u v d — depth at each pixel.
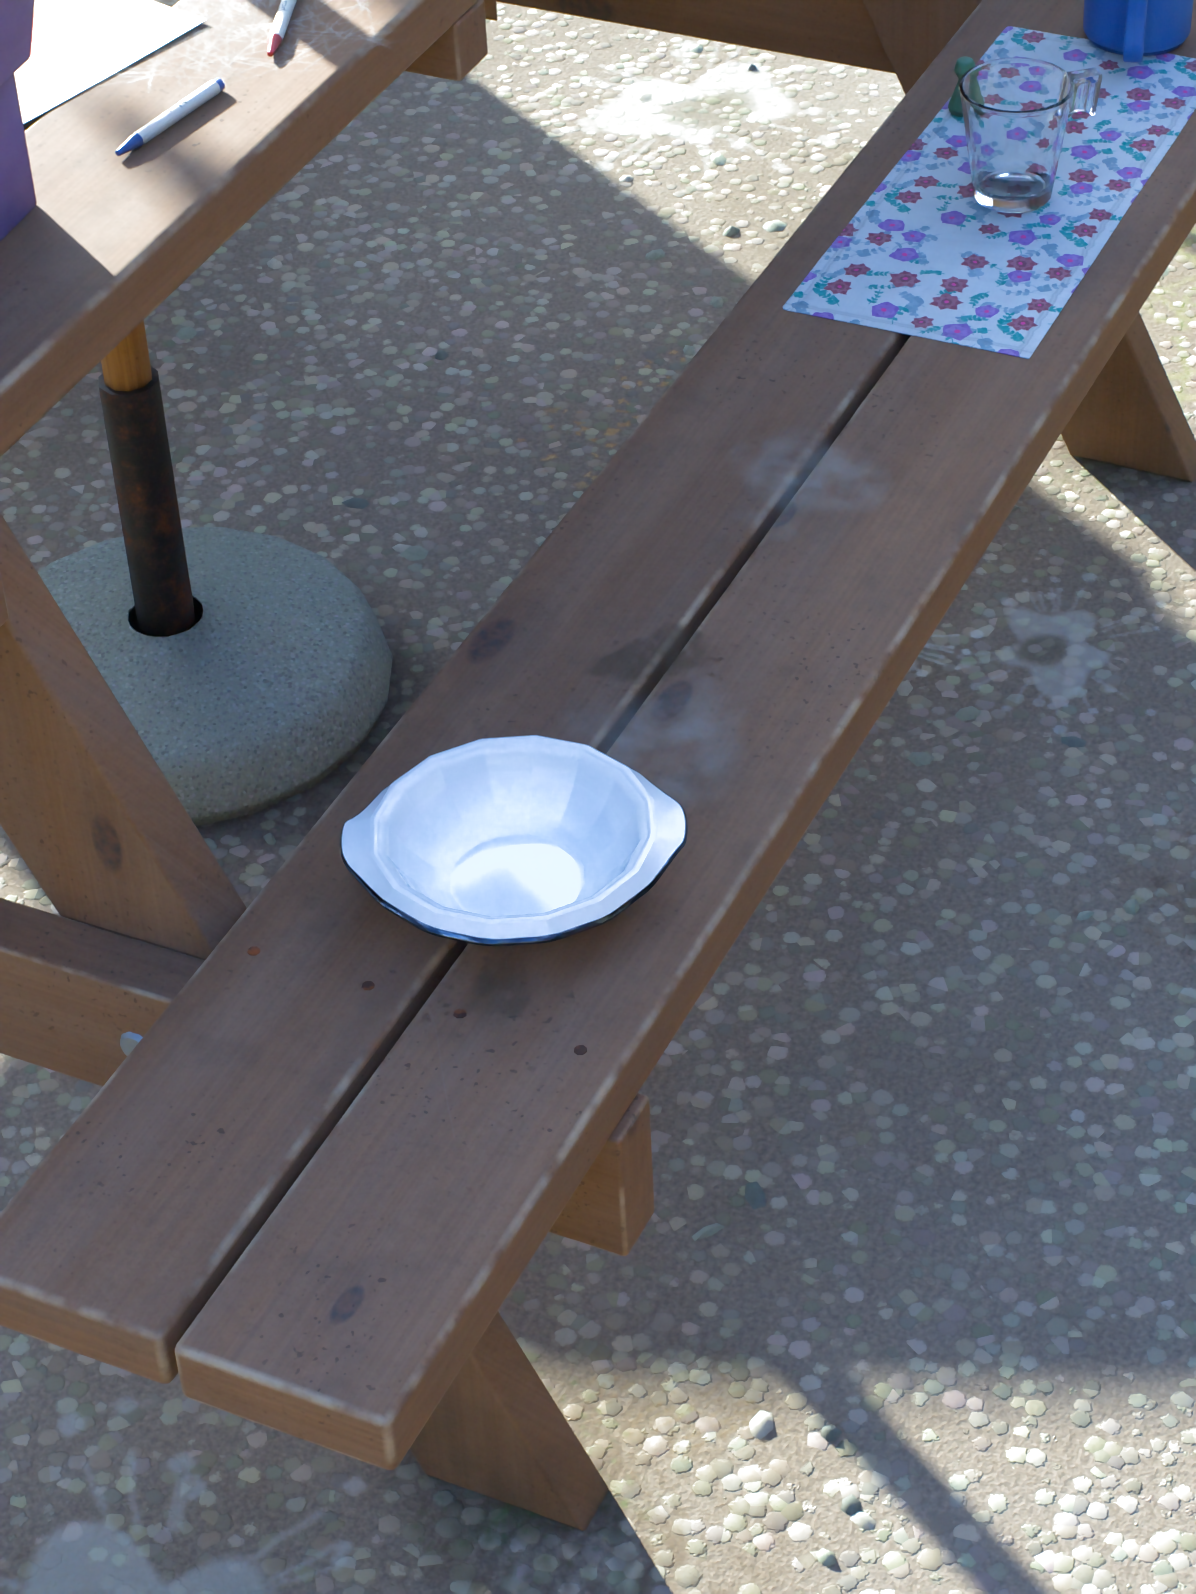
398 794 1.819
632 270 3.151
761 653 1.971
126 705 2.568
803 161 3.295
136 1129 1.693
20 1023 1.895
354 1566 2.018
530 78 3.451
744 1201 2.233
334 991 1.765
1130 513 2.815
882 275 2.287
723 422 2.160
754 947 2.424
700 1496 2.047
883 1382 2.109
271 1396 1.568
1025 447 2.126
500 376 3.021
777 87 3.413
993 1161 2.251
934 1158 2.255
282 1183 1.669
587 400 2.985
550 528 2.836
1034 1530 2.016
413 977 1.770
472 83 3.449
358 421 2.975
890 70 2.773
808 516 2.076
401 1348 1.574
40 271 1.761
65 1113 2.325
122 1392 2.130
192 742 2.542
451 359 3.047
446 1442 2.035
